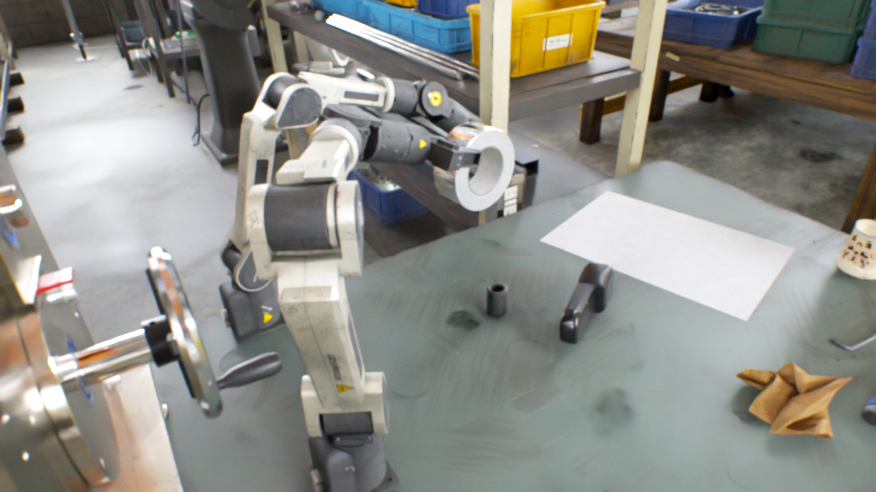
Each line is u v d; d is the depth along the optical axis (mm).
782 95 2276
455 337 981
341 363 575
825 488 719
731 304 1028
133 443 706
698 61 2519
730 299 1040
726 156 3032
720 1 2833
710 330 973
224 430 830
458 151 777
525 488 734
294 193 493
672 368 901
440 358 939
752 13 2480
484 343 965
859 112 2076
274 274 506
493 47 1179
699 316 1004
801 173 2834
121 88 4491
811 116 3471
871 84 2020
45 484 340
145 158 3290
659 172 1489
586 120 3173
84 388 480
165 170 3138
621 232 1246
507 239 1240
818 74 2137
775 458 758
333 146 608
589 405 845
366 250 2381
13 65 4880
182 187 2950
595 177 1711
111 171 3153
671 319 1000
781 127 3342
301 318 511
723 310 1014
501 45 1186
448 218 1586
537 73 1450
